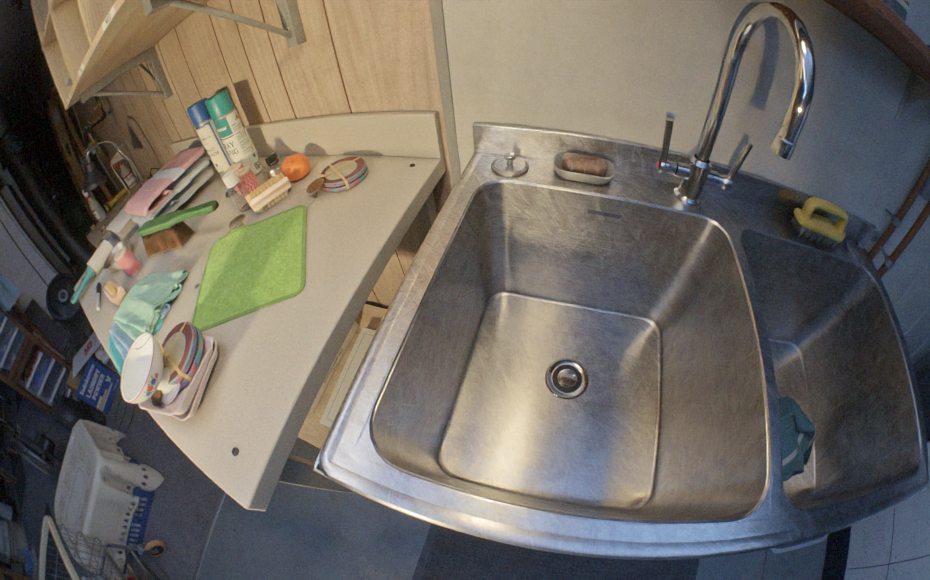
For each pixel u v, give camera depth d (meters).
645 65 0.390
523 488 0.476
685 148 0.469
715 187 0.483
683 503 0.323
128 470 0.637
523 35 0.415
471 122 0.568
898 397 0.195
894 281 0.383
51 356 0.718
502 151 0.580
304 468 0.378
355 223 0.513
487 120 0.556
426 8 0.410
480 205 0.546
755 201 0.464
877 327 0.299
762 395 0.263
